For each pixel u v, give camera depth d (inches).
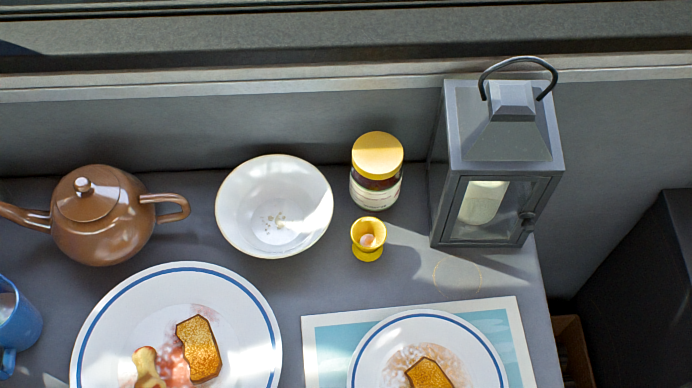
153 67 32.40
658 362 47.57
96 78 32.71
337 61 32.71
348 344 34.90
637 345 50.71
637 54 33.25
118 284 36.59
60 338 35.16
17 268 36.99
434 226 35.73
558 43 32.32
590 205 47.17
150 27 32.22
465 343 34.44
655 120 38.29
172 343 34.83
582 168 42.62
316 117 36.42
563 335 64.15
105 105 34.59
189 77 32.99
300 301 36.20
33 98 33.56
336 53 32.16
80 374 33.47
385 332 34.58
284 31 32.15
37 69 32.11
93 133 36.69
